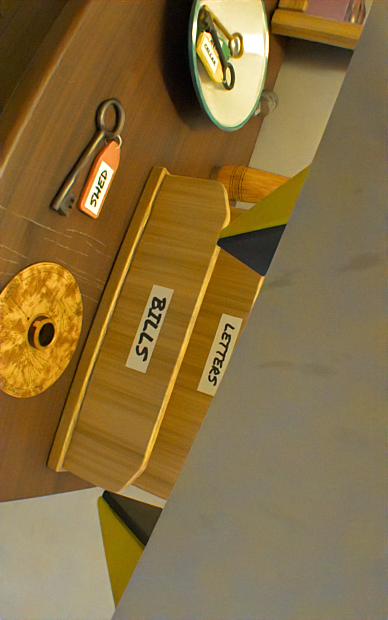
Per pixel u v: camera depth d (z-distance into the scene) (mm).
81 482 379
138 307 337
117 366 331
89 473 318
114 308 345
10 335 264
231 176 449
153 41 311
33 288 274
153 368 322
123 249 350
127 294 343
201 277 327
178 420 353
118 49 280
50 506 566
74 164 280
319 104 559
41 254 276
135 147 334
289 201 90
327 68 567
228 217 335
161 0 301
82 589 525
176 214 347
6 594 561
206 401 349
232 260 371
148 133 344
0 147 229
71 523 550
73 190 287
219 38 373
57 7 278
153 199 355
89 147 283
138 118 326
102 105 281
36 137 243
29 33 280
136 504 98
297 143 557
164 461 348
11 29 292
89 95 271
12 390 276
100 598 514
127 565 75
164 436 353
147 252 347
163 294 333
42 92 235
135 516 87
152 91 331
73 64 249
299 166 550
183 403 355
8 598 559
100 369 335
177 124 378
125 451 313
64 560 542
